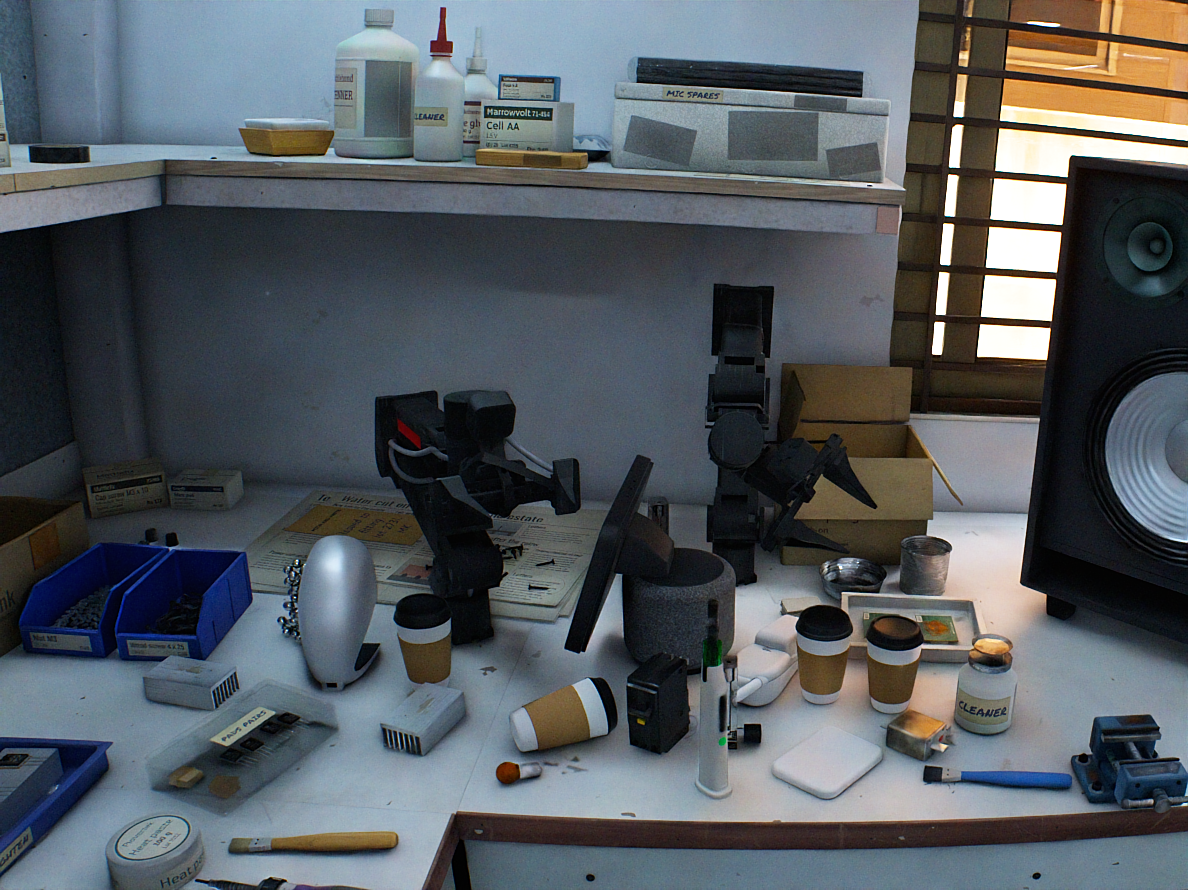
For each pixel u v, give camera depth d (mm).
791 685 1203
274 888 725
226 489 1458
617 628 1288
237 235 1488
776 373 1693
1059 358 1351
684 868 960
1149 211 1263
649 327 1640
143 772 861
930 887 1011
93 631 1019
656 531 1220
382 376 1586
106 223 1392
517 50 1496
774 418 1712
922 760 1075
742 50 1553
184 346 1515
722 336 1316
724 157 1346
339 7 1429
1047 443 1376
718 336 1449
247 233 1490
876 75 1595
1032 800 1022
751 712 1137
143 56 1390
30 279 1338
